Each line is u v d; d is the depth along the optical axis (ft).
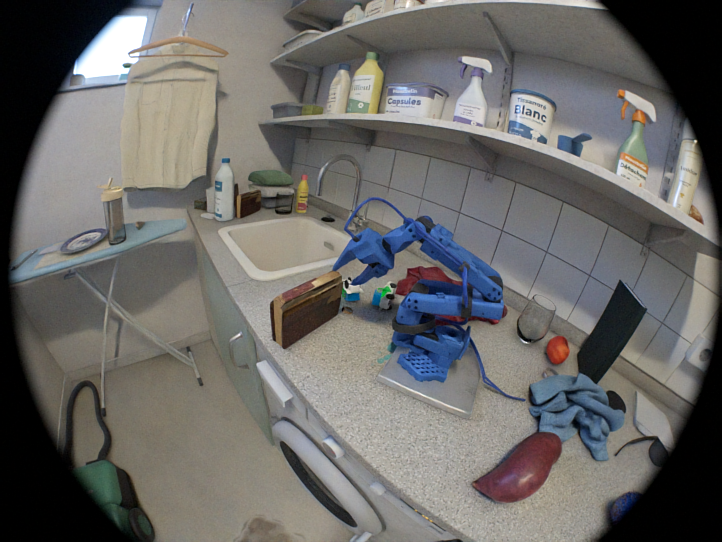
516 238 2.084
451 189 2.463
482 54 1.715
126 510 0.989
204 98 2.475
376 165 3.092
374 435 0.970
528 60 1.419
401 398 1.185
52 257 1.349
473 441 0.959
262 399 2.251
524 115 1.246
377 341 1.558
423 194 2.720
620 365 1.353
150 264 3.256
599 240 1.475
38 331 1.548
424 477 0.788
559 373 1.410
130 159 2.101
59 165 1.360
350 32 1.918
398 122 1.810
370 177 3.210
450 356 1.241
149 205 2.885
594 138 1.278
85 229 2.076
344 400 1.126
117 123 1.861
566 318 1.816
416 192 2.777
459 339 1.231
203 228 2.656
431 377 1.233
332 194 3.825
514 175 1.967
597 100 1.111
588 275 1.610
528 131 1.274
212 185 3.598
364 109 2.323
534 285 2.029
